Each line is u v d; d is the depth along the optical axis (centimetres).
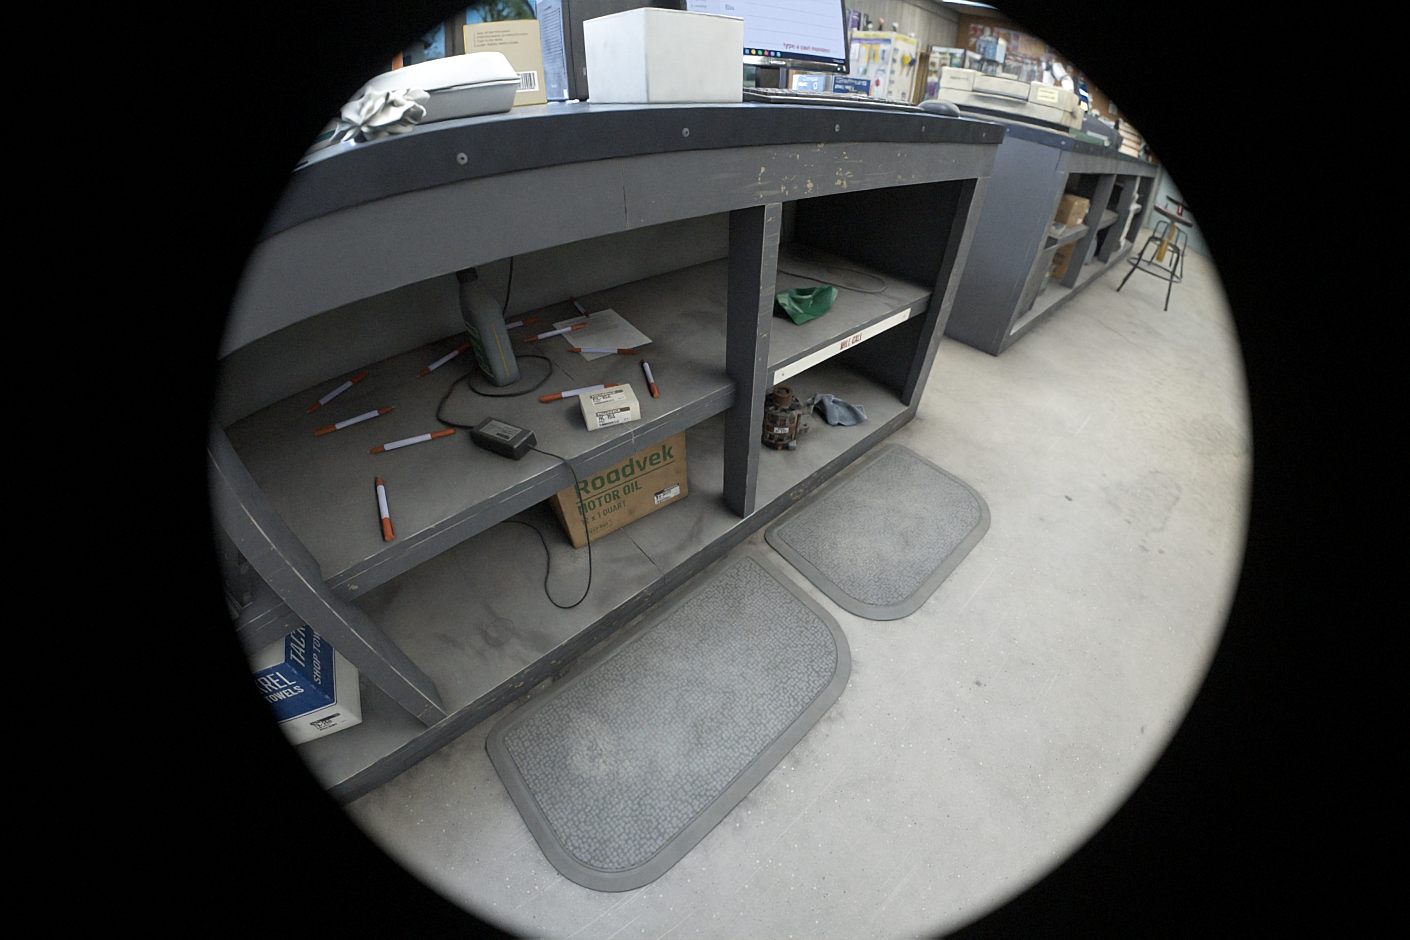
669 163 55.9
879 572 119.5
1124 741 85.0
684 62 61.3
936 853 72.9
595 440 80.7
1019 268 189.2
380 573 62.5
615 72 62.5
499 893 65.6
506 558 109.7
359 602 97.8
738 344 91.0
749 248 77.4
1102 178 231.0
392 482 71.3
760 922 65.4
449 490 70.4
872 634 107.3
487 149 41.3
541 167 46.2
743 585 115.7
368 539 62.3
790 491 131.7
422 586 102.4
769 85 103.1
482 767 82.3
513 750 84.4
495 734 86.6
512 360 91.6
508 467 74.8
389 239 40.0
